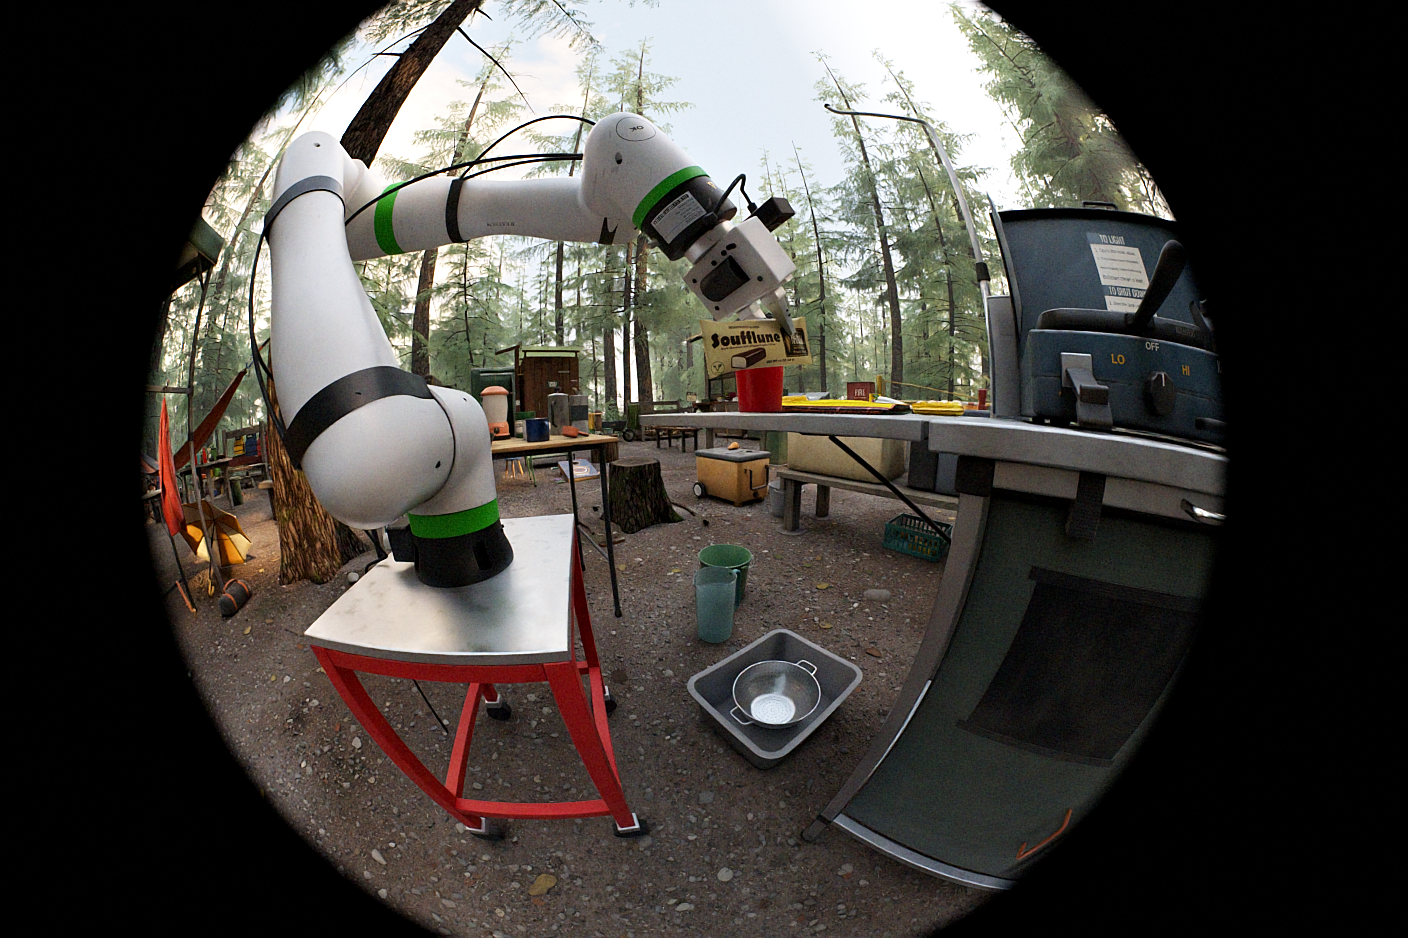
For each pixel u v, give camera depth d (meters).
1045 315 0.160
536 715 0.647
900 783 0.205
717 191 0.261
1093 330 0.112
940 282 10.039
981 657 0.173
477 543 0.354
